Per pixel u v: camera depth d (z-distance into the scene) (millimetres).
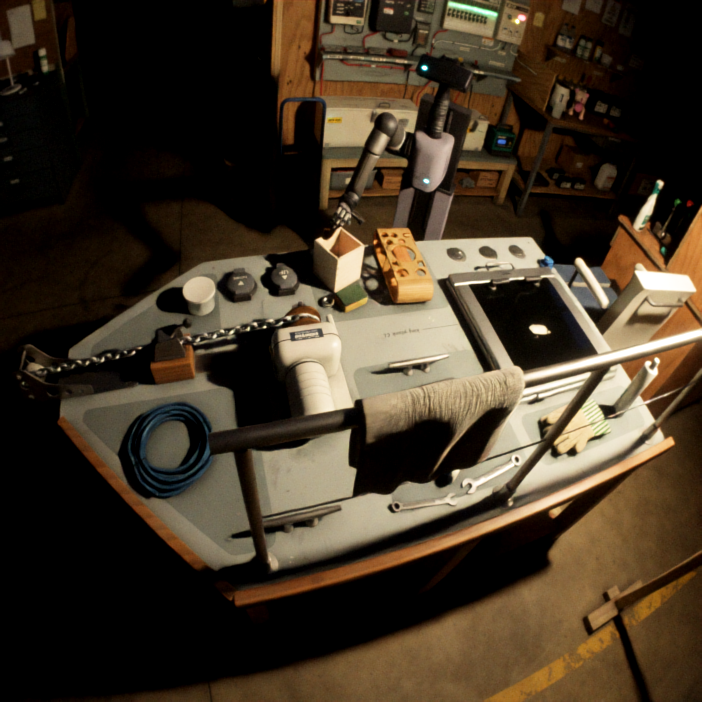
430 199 1978
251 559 897
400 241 1634
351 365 1266
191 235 2803
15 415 1801
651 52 3276
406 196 2027
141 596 1461
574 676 1455
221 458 1032
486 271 1561
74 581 1427
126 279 2476
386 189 3279
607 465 1166
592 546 1834
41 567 1421
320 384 1055
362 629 1531
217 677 1339
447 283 1537
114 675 1255
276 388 1167
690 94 6886
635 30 3075
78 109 4061
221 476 1004
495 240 1788
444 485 1072
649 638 1552
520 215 3566
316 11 2532
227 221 2942
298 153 3014
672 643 1532
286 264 1454
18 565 1395
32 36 2283
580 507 1613
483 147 3364
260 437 503
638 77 3481
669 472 2145
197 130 3813
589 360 658
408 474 683
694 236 1540
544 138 3045
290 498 999
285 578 883
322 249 1379
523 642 1544
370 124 2888
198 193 3126
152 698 1241
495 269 1657
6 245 2541
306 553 924
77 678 1208
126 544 1531
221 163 3442
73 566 1416
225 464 1024
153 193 3074
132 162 3348
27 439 1743
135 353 1084
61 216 2799
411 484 1063
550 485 1106
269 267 1476
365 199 3337
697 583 1723
